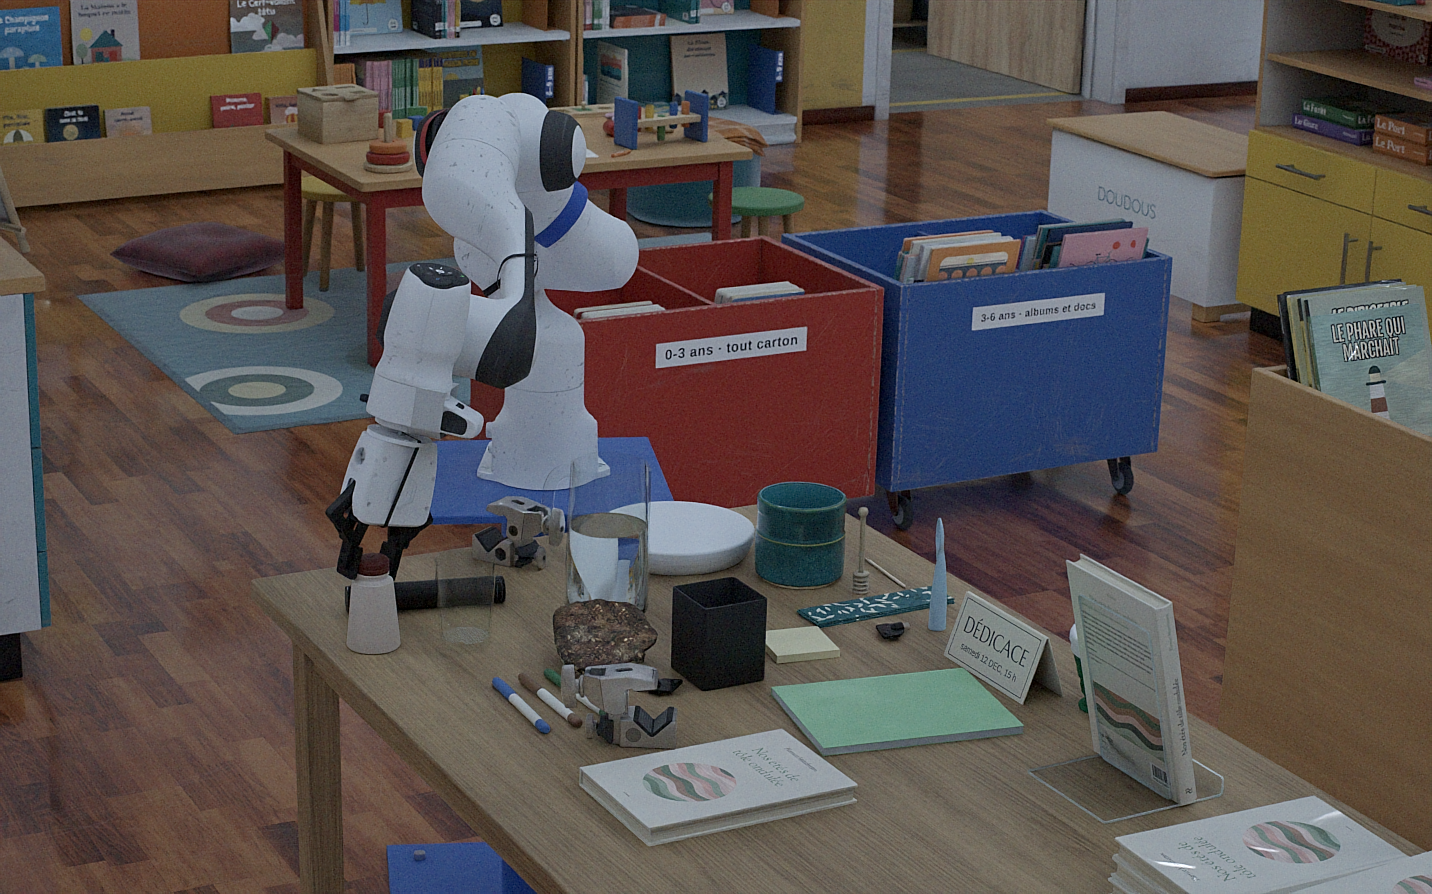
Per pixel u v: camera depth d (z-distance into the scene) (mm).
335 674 3002
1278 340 7289
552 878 2519
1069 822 2661
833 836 2619
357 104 7012
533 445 3724
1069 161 7896
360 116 7027
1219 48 10900
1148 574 5496
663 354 5268
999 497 5944
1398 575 3856
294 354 6868
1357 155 6847
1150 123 7930
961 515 5821
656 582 3281
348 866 4139
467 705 2903
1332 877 2420
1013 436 5743
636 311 5368
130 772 4438
